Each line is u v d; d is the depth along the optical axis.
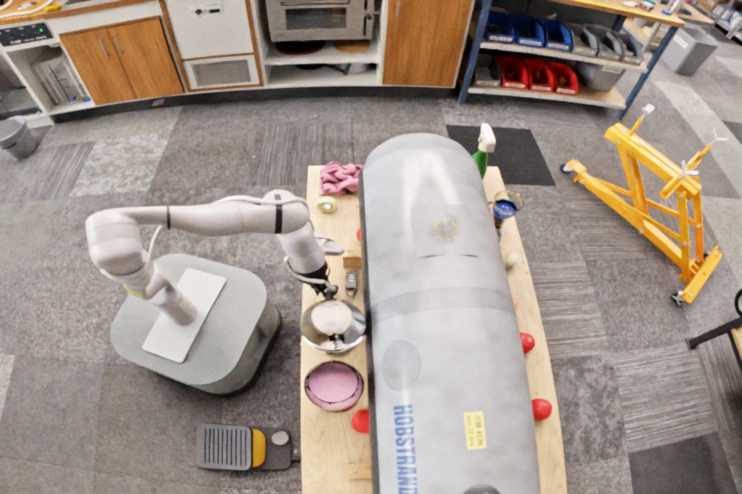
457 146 1.004
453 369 0.681
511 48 1.951
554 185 2.034
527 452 0.628
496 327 0.737
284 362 1.515
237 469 1.179
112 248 0.608
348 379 0.792
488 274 0.800
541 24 1.939
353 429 0.894
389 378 0.728
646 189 2.064
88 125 2.264
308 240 0.844
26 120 2.203
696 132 2.447
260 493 1.239
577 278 1.737
